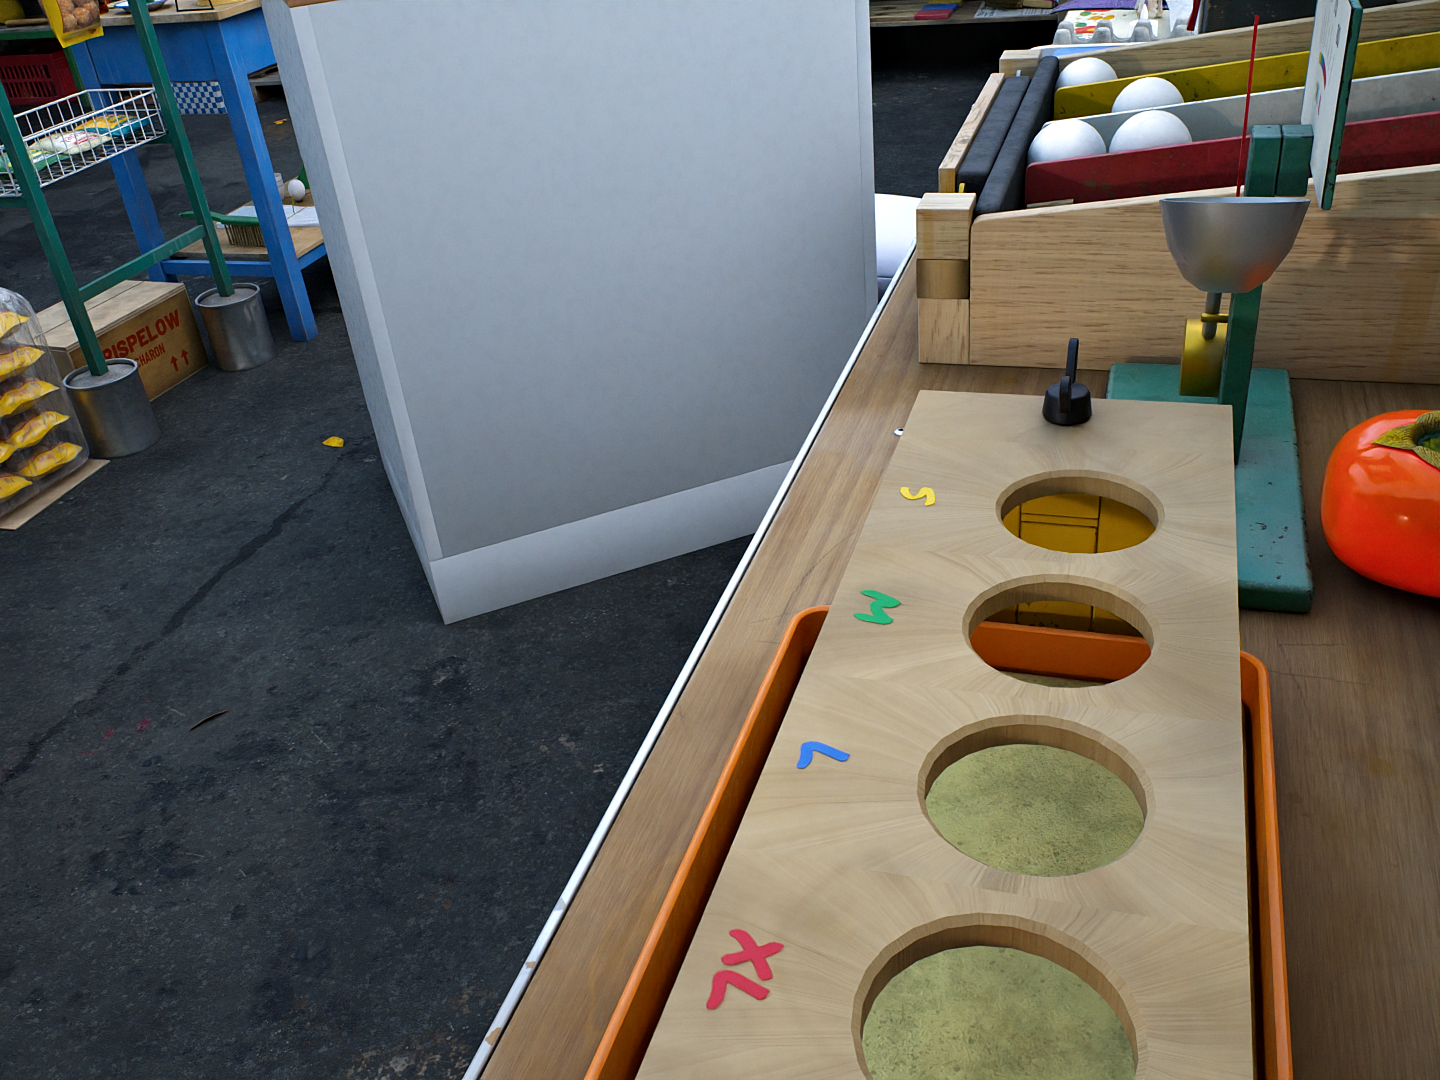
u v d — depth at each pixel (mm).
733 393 1969
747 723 389
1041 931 232
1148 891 236
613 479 1960
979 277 632
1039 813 366
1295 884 354
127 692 1899
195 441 2625
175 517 2352
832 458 588
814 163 1842
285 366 2922
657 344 1882
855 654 305
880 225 2831
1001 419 399
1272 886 317
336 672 1890
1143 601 311
